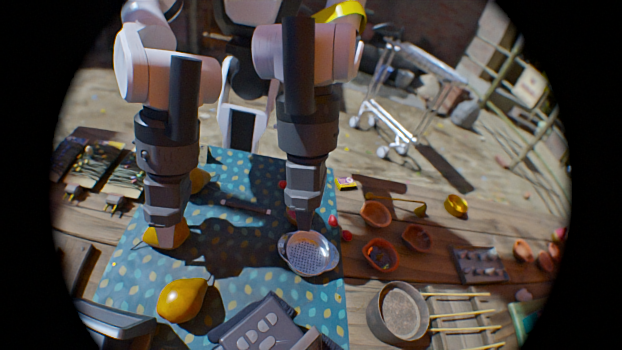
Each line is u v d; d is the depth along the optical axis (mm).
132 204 442
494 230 671
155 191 307
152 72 233
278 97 287
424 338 405
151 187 302
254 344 256
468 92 3352
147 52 231
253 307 370
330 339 364
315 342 280
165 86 251
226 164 582
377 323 365
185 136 265
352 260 485
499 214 736
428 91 4063
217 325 345
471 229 646
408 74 3884
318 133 286
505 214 746
